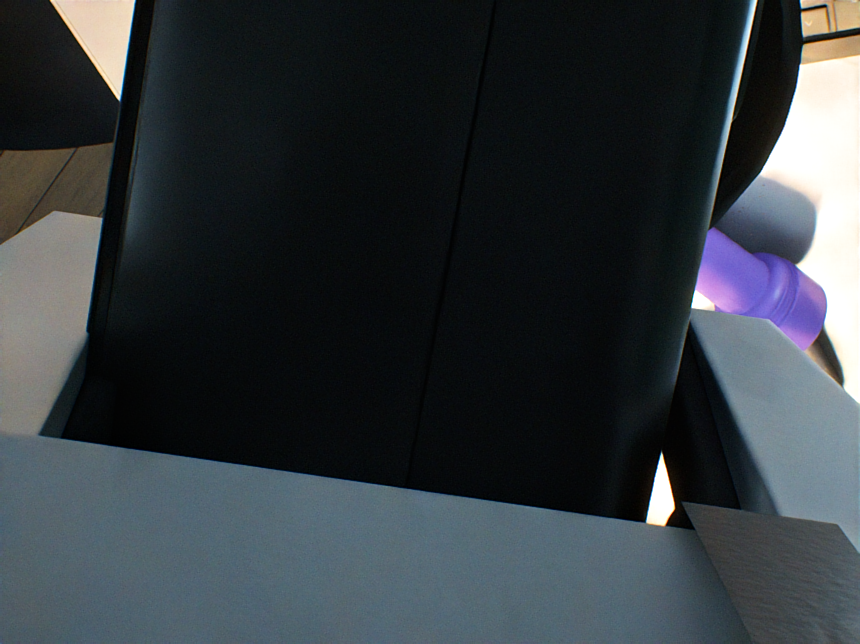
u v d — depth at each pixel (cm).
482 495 10.7
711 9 10.1
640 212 10.3
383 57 10.3
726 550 6.6
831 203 87.5
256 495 6.7
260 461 10.8
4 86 117.6
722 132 10.5
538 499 10.7
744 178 13.8
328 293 10.6
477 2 10.2
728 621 6.5
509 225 10.4
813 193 86.7
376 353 10.6
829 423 11.5
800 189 86.4
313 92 10.4
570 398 10.5
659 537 6.9
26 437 6.9
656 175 10.3
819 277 93.3
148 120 10.6
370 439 10.7
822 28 74.5
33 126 121.5
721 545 6.7
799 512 10.0
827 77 79.1
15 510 6.4
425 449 10.7
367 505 6.8
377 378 10.6
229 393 10.8
